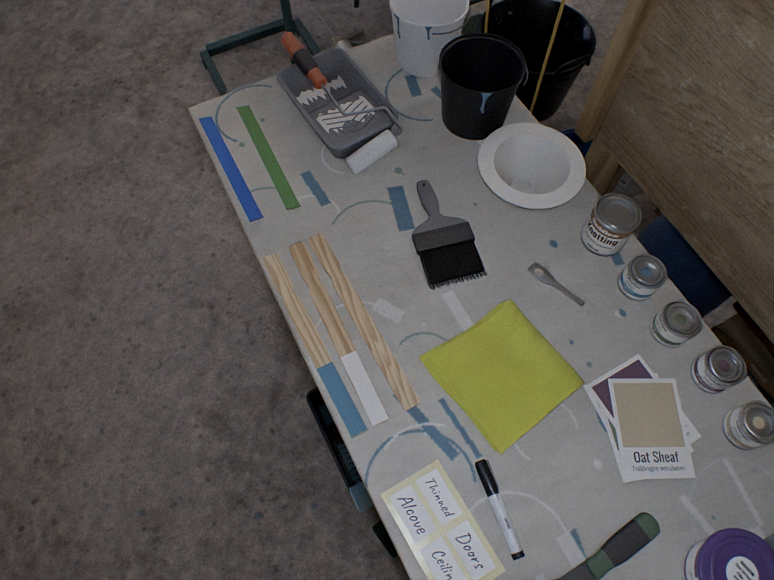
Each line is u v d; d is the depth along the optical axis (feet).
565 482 2.505
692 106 2.900
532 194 2.940
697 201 3.154
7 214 6.237
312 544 4.663
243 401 5.229
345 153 3.304
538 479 2.513
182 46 7.448
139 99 7.011
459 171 3.304
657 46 2.938
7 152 6.659
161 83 7.133
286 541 4.676
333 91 3.599
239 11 7.759
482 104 3.089
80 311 5.669
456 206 3.191
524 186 3.251
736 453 2.546
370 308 2.909
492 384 2.698
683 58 2.818
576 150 3.073
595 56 7.270
